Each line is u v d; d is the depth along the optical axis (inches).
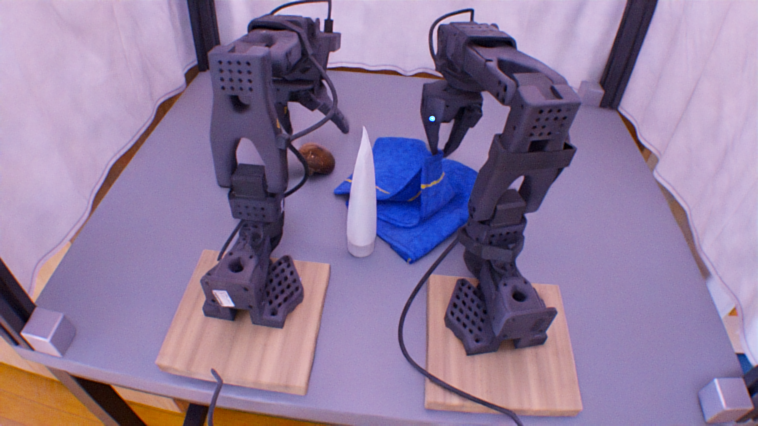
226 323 18.03
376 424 16.75
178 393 17.10
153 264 20.92
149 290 19.81
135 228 22.56
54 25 19.35
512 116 13.62
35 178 18.84
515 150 13.96
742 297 19.42
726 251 20.44
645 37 29.43
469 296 18.71
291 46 15.88
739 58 19.93
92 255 21.08
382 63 35.75
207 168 26.29
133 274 20.41
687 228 39.15
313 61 18.28
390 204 24.12
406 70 35.18
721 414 14.91
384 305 19.87
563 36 32.07
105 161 25.51
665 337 18.69
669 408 16.16
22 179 18.08
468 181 24.74
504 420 16.11
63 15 19.93
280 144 15.76
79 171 22.57
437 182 22.06
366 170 17.85
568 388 16.31
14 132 17.16
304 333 17.88
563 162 14.83
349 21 33.63
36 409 42.88
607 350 18.29
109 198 24.12
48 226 20.15
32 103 18.02
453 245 18.45
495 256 17.07
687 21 24.43
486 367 17.00
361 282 20.74
